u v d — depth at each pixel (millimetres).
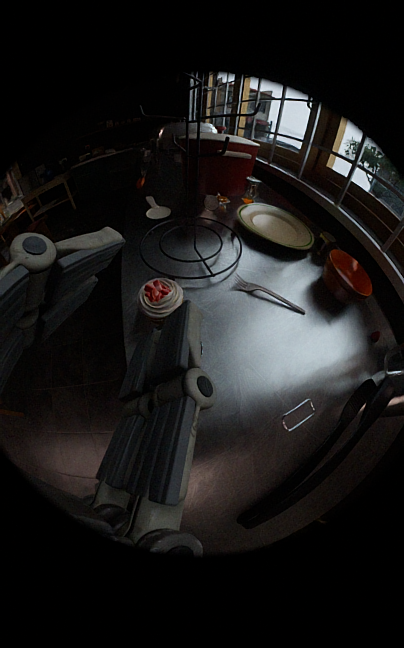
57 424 750
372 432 156
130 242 346
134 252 329
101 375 982
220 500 130
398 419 152
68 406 836
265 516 96
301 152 379
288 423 186
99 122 1256
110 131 1527
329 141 245
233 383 215
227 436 179
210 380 62
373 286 280
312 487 105
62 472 559
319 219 391
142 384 72
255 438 177
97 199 2371
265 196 534
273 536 80
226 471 154
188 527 102
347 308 289
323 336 254
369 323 273
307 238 363
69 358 1008
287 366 227
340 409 189
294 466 151
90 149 1678
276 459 160
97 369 998
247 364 228
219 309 269
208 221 396
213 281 297
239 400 204
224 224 366
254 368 226
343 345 246
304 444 168
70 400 861
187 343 67
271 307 277
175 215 408
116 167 2245
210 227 382
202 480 147
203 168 404
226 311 268
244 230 385
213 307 271
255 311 271
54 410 797
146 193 498
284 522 96
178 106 1025
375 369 219
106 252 62
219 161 373
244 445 173
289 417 190
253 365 228
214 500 130
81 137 1285
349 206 319
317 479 109
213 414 194
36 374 898
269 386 213
